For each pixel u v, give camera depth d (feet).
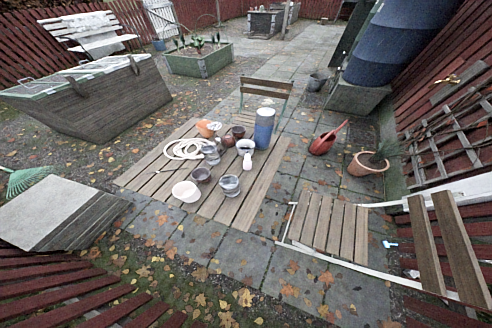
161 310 2.621
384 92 5.838
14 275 2.172
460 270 1.430
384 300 3.013
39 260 2.711
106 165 5.214
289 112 7.148
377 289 3.119
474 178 2.561
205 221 4.008
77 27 9.342
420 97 4.754
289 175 4.917
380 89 5.806
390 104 6.470
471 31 4.079
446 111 3.571
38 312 2.816
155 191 2.139
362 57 5.305
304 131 6.273
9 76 8.317
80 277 2.675
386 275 1.994
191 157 2.470
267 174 2.283
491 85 3.082
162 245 3.646
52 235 2.895
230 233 3.818
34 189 3.418
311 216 2.697
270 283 3.194
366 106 6.516
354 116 6.893
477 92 3.085
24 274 2.261
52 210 3.107
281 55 12.218
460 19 4.676
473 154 2.678
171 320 2.472
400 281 1.834
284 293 3.085
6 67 8.130
